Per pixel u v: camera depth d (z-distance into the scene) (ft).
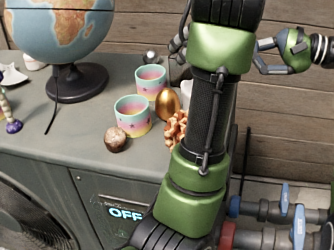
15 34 1.986
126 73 2.749
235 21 1.093
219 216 2.772
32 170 2.276
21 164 2.270
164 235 1.393
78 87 2.511
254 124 4.233
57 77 2.394
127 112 2.272
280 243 2.343
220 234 2.453
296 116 3.984
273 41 2.022
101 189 2.177
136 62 2.877
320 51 1.917
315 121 3.953
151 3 3.508
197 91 1.241
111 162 1.994
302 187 4.634
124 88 2.583
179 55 1.730
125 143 2.035
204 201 1.336
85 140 2.155
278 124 4.134
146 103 2.181
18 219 2.835
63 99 2.438
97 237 2.684
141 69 2.476
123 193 2.138
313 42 1.927
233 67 1.135
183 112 1.948
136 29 3.770
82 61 2.966
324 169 4.412
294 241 2.163
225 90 1.215
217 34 1.120
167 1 3.450
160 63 2.838
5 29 4.212
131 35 3.838
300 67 1.977
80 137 2.179
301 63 1.967
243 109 4.127
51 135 2.211
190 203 1.328
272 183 4.776
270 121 4.137
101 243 2.758
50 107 2.458
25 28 1.915
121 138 2.009
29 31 1.923
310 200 4.433
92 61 2.950
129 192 2.112
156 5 3.511
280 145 4.340
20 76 2.784
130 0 3.540
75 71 2.559
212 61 1.127
